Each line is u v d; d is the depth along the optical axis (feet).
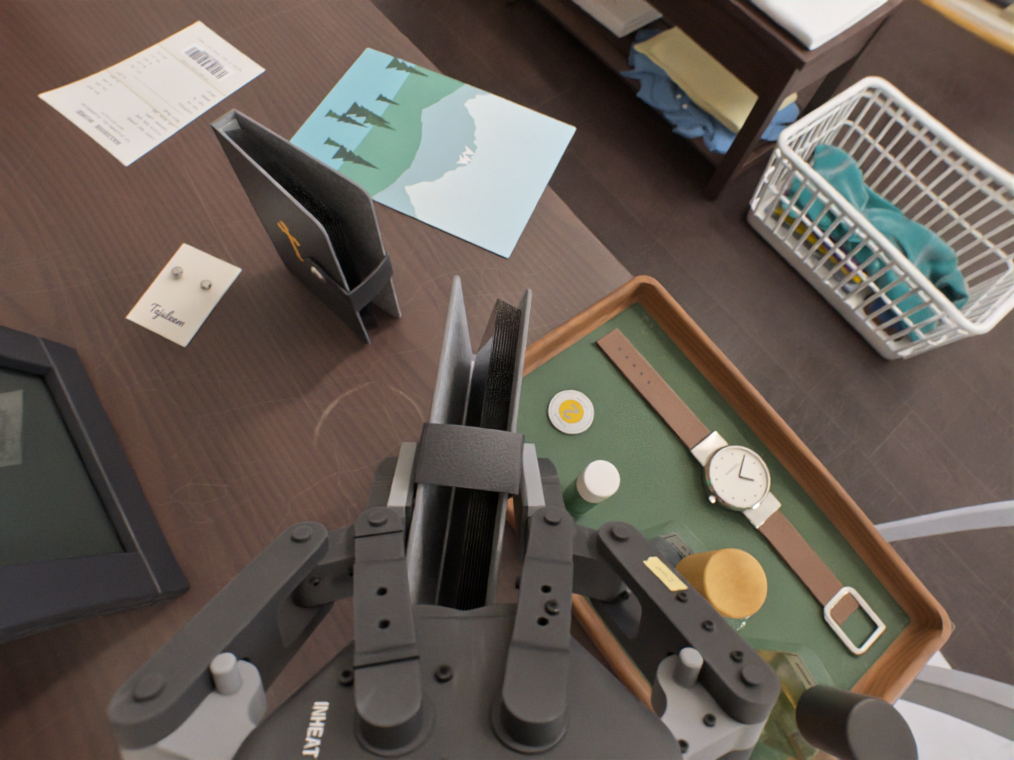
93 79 1.291
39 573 0.692
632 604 0.510
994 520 2.406
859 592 1.026
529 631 0.380
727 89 4.610
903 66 5.687
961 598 3.776
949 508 4.002
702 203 4.751
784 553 1.030
